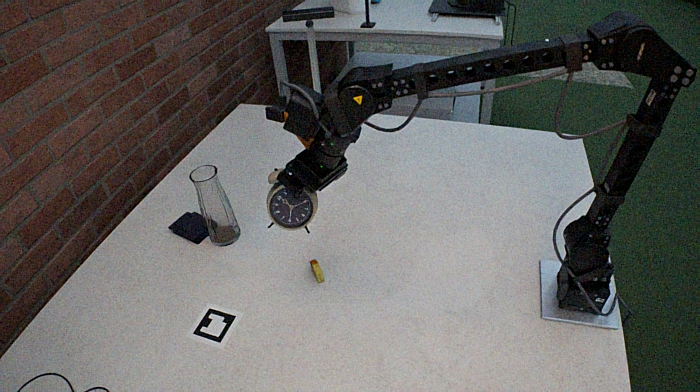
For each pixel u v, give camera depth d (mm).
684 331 1469
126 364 791
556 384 701
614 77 3373
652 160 2378
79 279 981
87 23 1119
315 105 631
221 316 877
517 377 721
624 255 1819
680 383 1307
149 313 892
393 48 4111
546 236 990
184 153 1682
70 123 1122
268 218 1117
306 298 903
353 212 1112
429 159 1278
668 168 2305
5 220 948
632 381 1350
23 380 757
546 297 842
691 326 1480
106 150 1277
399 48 4102
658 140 2548
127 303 916
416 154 1303
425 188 1169
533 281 889
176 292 936
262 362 787
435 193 1149
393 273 940
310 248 1020
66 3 1029
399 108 2267
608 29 491
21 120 963
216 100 1855
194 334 844
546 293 850
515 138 1340
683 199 2079
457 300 869
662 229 1921
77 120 1144
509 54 542
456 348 781
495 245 982
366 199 1150
